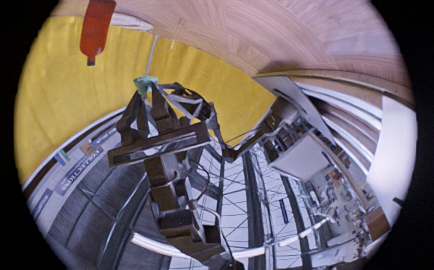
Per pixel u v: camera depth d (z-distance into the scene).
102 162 2.275
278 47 0.128
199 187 4.061
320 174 7.492
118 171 2.750
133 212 1.423
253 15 0.080
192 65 0.703
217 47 0.365
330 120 0.137
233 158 0.492
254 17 0.083
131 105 0.095
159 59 0.680
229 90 0.763
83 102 0.268
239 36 0.172
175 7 0.108
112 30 0.203
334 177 0.639
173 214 0.094
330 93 0.074
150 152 4.582
